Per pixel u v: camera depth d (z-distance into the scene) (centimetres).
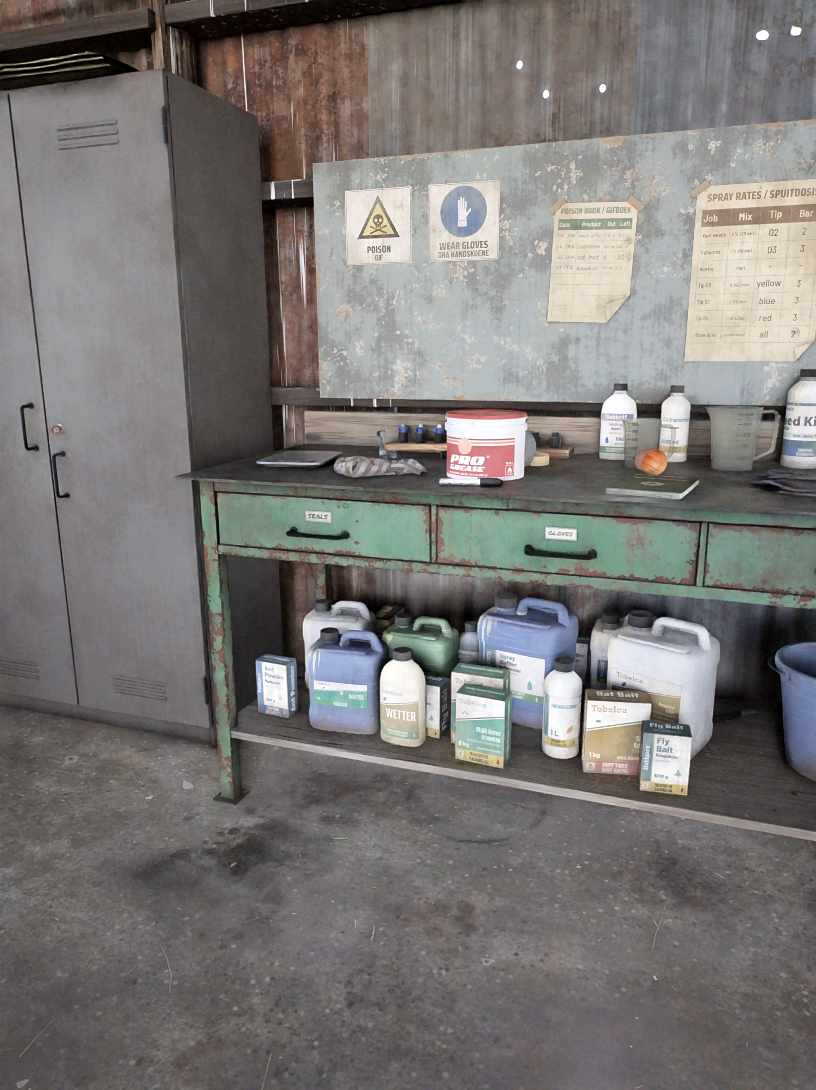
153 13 239.7
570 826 198.3
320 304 238.6
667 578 159.0
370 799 210.6
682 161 198.2
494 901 171.7
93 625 240.0
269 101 247.2
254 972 152.5
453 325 226.8
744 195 195.4
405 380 235.3
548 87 219.7
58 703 258.0
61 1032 139.4
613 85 215.4
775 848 189.2
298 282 257.9
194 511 218.7
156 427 216.2
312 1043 136.9
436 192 219.8
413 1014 142.7
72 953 157.6
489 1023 140.8
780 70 201.7
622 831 196.2
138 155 199.3
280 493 184.1
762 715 212.2
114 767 227.4
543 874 180.4
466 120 228.8
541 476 184.5
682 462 205.4
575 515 162.2
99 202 206.0
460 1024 140.6
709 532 154.3
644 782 175.8
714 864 183.5
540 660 199.6
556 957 155.9
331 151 245.1
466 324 225.5
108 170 203.0
